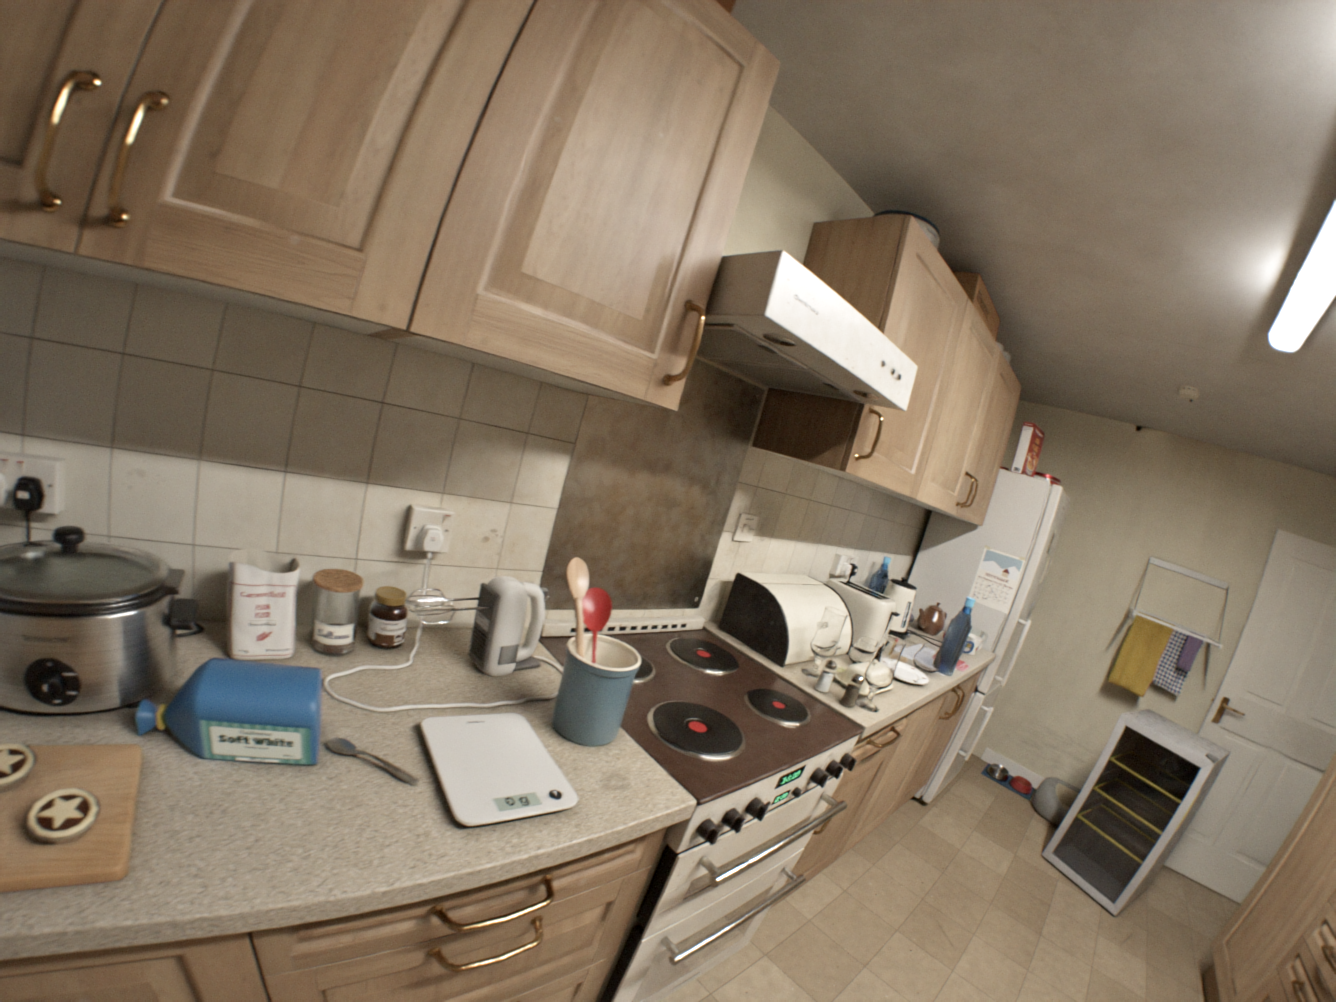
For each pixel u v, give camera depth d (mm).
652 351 767
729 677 1196
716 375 1278
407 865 435
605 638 851
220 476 658
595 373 711
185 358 573
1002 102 796
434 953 493
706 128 686
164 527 612
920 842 1928
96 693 385
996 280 1618
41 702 333
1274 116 448
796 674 1304
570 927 671
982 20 612
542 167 565
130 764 355
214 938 308
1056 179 953
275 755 479
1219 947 1017
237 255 385
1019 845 1961
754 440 1437
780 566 1719
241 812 398
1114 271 1193
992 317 1732
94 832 268
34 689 327
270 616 655
